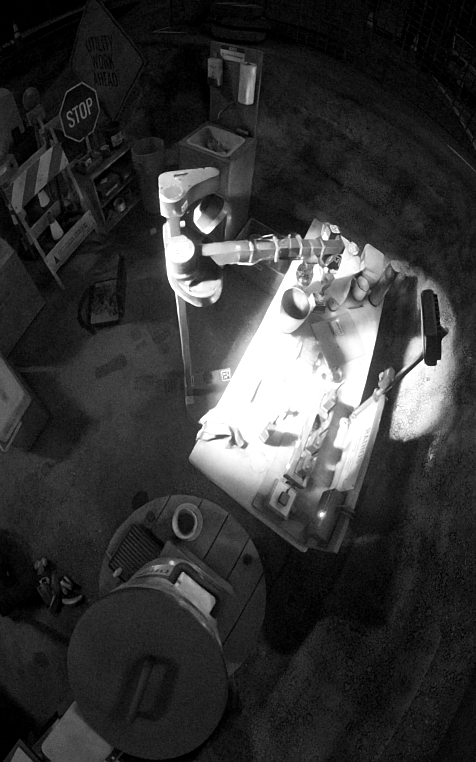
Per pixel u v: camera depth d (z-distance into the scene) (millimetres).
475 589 460
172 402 1955
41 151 1809
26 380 2032
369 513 1269
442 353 1284
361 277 1328
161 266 2422
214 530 1016
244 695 1076
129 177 2462
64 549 1566
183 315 1106
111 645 359
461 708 232
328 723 648
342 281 1412
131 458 1810
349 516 714
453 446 916
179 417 1914
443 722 261
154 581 484
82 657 348
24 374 2053
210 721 307
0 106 2252
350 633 917
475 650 328
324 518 771
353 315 1328
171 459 1807
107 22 1484
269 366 1220
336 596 1134
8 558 1503
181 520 973
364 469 778
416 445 1181
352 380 1192
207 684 336
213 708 318
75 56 1898
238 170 1727
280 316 1216
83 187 2208
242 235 2265
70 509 1671
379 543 1114
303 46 1777
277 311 1336
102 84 2049
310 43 1899
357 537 1264
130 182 2665
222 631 861
